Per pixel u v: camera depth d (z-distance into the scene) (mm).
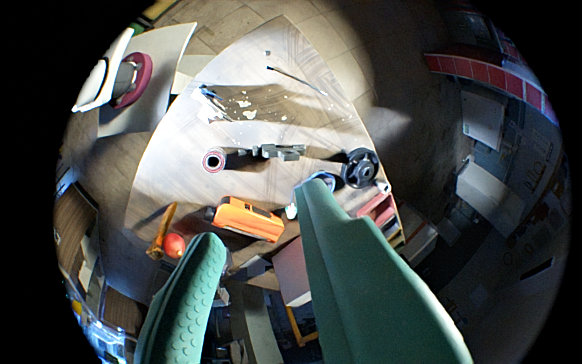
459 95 1364
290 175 393
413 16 521
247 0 310
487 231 2787
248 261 520
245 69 210
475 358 770
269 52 201
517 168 1196
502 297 1486
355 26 658
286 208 437
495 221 1732
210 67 177
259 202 405
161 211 296
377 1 433
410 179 2017
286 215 464
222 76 201
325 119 335
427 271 3146
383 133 1407
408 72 1029
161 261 1238
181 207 319
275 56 212
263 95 258
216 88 211
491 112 973
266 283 652
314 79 268
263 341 1289
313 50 223
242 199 381
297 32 185
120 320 669
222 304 347
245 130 289
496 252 2326
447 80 1158
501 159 1581
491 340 779
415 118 1412
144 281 1294
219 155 270
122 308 867
